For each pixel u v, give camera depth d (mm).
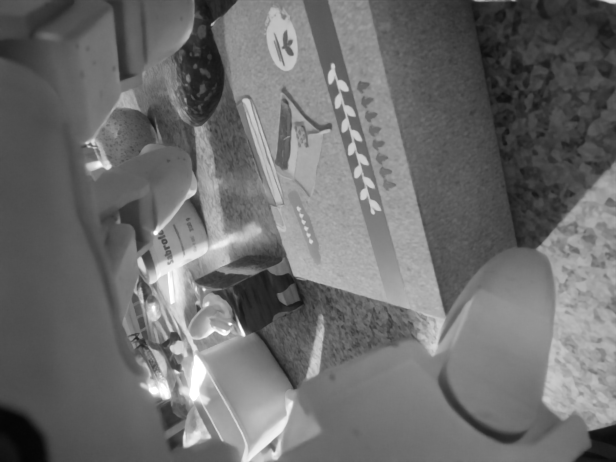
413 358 69
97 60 78
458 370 64
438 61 137
